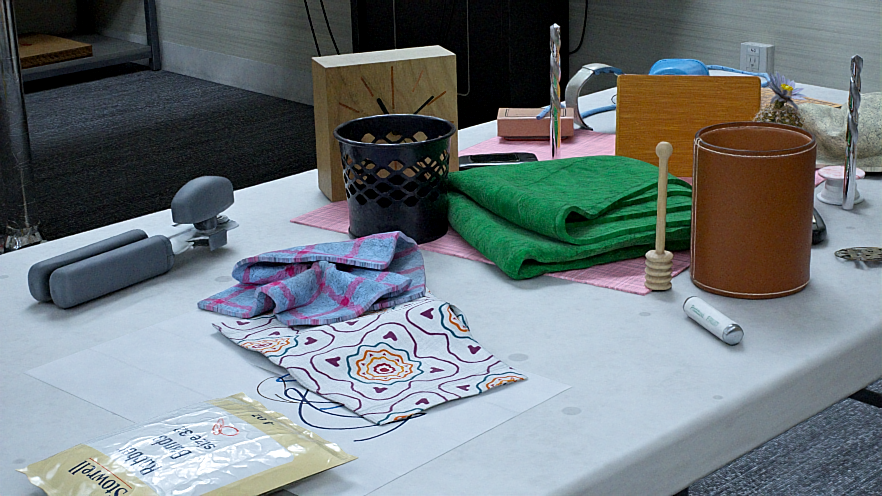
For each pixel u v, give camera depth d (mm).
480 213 1233
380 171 1360
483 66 3947
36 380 1002
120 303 1132
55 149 4407
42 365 1024
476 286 1147
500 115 1534
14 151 3212
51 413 953
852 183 1292
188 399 966
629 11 3835
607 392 961
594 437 901
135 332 1076
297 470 837
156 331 1077
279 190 1398
